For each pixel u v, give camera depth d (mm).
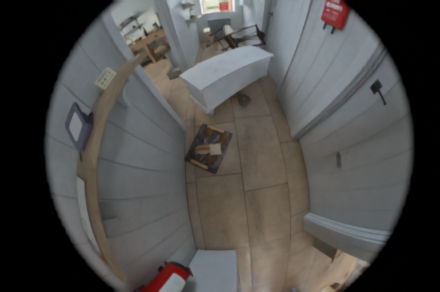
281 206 865
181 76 810
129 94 341
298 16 305
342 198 419
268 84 1332
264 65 1046
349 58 167
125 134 339
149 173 491
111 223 134
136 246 199
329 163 610
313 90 600
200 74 797
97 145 104
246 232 802
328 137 609
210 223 844
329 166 609
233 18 1359
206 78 771
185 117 1200
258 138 1085
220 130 1057
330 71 363
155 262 230
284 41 732
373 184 169
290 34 577
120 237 150
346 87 286
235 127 1132
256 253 706
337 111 470
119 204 230
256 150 1047
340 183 470
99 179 168
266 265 627
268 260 654
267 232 787
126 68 166
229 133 1093
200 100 990
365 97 200
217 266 484
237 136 1099
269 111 1183
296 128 946
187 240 658
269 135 1091
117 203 222
